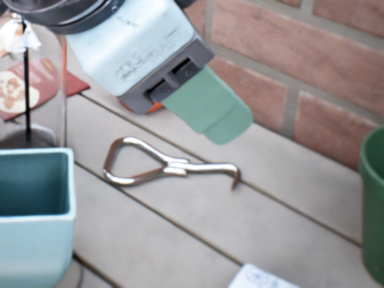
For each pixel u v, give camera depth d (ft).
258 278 2.059
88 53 1.209
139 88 1.262
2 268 1.989
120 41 1.187
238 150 2.637
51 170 2.166
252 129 2.742
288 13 2.587
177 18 1.195
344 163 2.625
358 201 2.413
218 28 2.820
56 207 2.212
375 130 2.132
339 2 2.430
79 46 1.227
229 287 2.035
